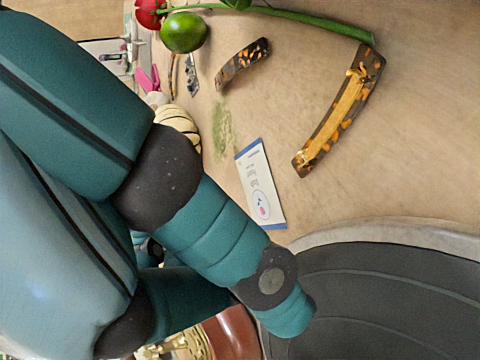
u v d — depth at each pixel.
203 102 0.317
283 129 0.188
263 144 0.216
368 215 0.134
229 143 0.275
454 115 0.080
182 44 0.240
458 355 0.054
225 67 0.216
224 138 0.283
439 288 0.063
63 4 1.030
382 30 0.098
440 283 0.063
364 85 0.108
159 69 0.504
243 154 0.247
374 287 0.090
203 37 0.248
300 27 0.144
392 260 0.081
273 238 0.235
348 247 0.101
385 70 0.104
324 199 0.165
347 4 0.109
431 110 0.089
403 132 0.105
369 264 0.092
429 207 0.099
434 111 0.088
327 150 0.148
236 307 0.318
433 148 0.092
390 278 0.082
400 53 0.094
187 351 0.477
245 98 0.225
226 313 0.310
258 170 0.226
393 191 0.116
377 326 0.090
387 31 0.096
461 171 0.082
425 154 0.097
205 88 0.302
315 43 0.138
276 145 0.200
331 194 0.158
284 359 0.177
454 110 0.079
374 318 0.092
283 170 0.199
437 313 0.064
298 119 0.170
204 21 0.244
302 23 0.142
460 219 0.085
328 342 0.123
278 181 0.209
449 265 0.060
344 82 0.120
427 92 0.088
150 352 0.342
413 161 0.103
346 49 0.120
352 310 0.103
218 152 0.305
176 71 0.396
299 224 0.195
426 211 0.101
